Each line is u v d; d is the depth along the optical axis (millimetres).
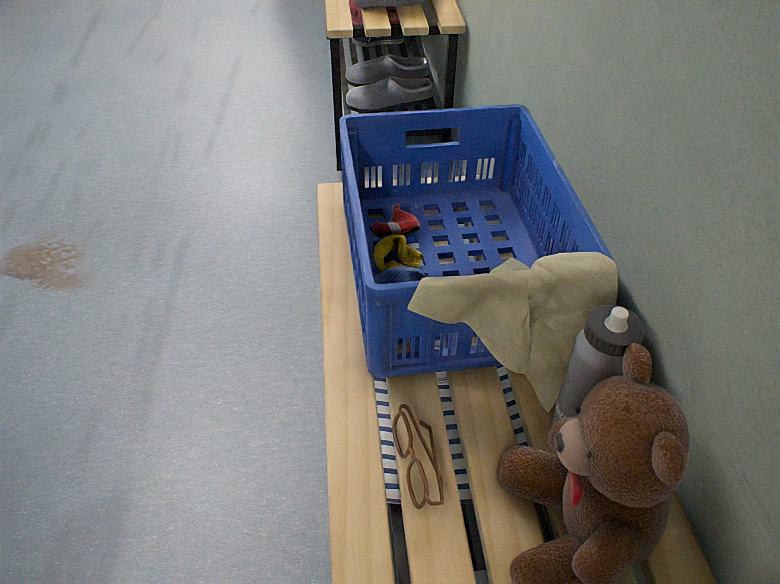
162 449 1334
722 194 660
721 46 646
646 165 815
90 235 1820
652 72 785
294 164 2075
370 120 1047
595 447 573
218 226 1850
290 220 1871
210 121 2262
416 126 1065
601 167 951
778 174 576
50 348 1526
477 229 1091
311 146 2150
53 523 1220
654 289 815
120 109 2319
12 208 1907
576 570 617
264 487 1275
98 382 1456
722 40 644
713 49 660
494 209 1130
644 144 817
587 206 1013
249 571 1158
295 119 2273
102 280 1691
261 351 1522
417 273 923
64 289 1666
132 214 1888
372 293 766
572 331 818
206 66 2560
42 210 1901
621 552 595
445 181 1146
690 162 715
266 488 1273
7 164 2070
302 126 2240
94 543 1193
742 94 618
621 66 866
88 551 1183
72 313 1606
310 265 1735
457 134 1996
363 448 805
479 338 851
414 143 2165
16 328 1570
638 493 555
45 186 1985
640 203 838
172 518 1228
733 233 646
